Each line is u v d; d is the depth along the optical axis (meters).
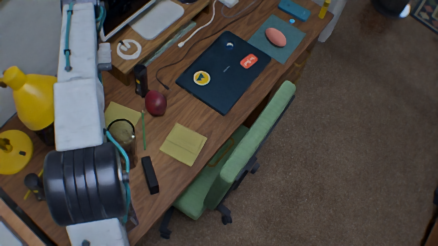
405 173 2.207
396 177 2.188
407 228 2.049
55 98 0.578
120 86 1.399
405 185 2.171
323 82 2.441
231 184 1.130
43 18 1.187
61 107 0.572
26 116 0.836
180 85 1.415
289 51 1.558
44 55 1.296
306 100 2.362
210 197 1.272
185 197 1.516
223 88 1.420
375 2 2.831
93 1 0.788
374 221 2.050
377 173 2.187
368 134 2.302
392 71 2.557
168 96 1.402
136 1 1.263
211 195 1.252
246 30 1.587
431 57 2.671
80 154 0.537
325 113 2.335
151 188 1.178
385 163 2.223
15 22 1.095
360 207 2.079
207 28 1.569
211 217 1.968
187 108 1.388
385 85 2.493
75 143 0.551
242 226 1.964
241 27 1.592
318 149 2.216
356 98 2.414
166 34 1.404
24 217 1.652
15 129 1.274
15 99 0.826
